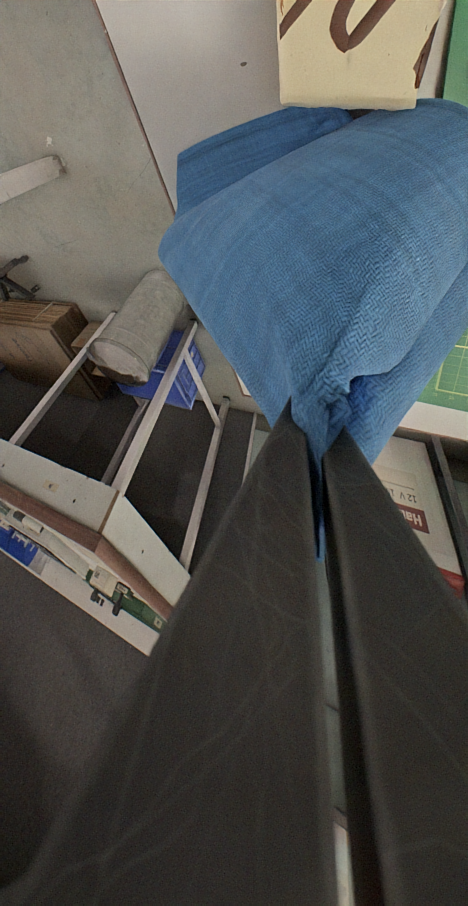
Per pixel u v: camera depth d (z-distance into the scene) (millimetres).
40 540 890
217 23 136
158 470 1607
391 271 60
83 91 1079
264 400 61
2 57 1132
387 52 93
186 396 1450
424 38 88
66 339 1769
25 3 991
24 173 1138
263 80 141
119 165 1190
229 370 1626
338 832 648
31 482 980
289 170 101
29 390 2350
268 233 79
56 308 1851
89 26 952
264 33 132
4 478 1014
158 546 1018
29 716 1026
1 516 1024
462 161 77
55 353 1807
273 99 144
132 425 1755
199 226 107
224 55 142
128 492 1551
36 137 1275
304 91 107
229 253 85
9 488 971
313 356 50
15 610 1267
